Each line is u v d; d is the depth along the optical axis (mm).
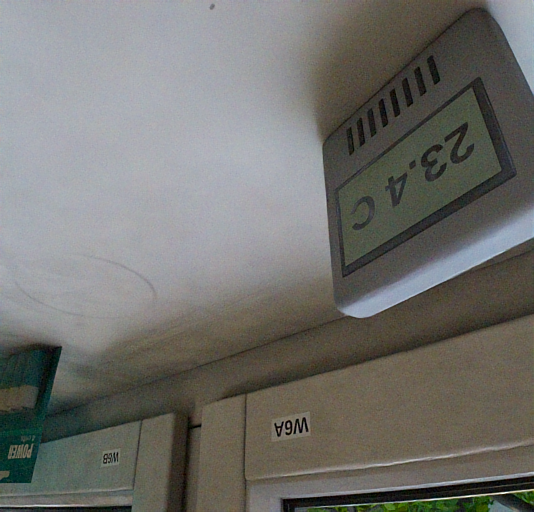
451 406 252
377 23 151
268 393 350
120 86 172
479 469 238
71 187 222
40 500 555
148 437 434
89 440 508
